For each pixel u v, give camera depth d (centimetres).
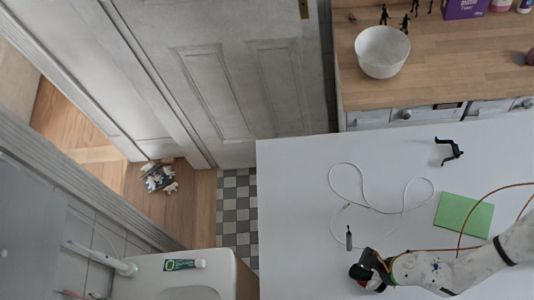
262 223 118.0
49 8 134.7
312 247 115.1
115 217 110.6
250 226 208.7
